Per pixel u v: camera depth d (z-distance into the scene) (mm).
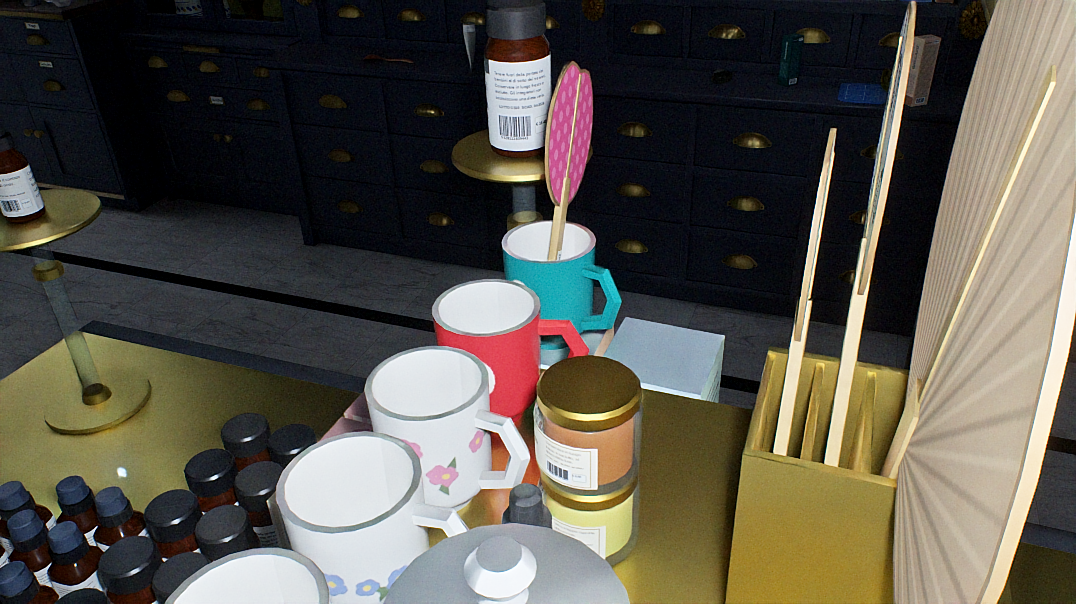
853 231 2630
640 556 346
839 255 2686
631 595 329
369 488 335
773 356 302
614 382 316
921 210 2523
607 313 448
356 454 326
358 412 595
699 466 390
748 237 2762
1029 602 627
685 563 342
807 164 2577
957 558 140
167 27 3564
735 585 287
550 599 222
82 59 3429
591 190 2891
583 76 465
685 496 374
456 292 415
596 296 3055
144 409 864
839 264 2702
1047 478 2197
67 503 651
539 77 524
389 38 3140
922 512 184
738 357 2701
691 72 2750
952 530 148
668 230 2861
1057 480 2190
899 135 2438
